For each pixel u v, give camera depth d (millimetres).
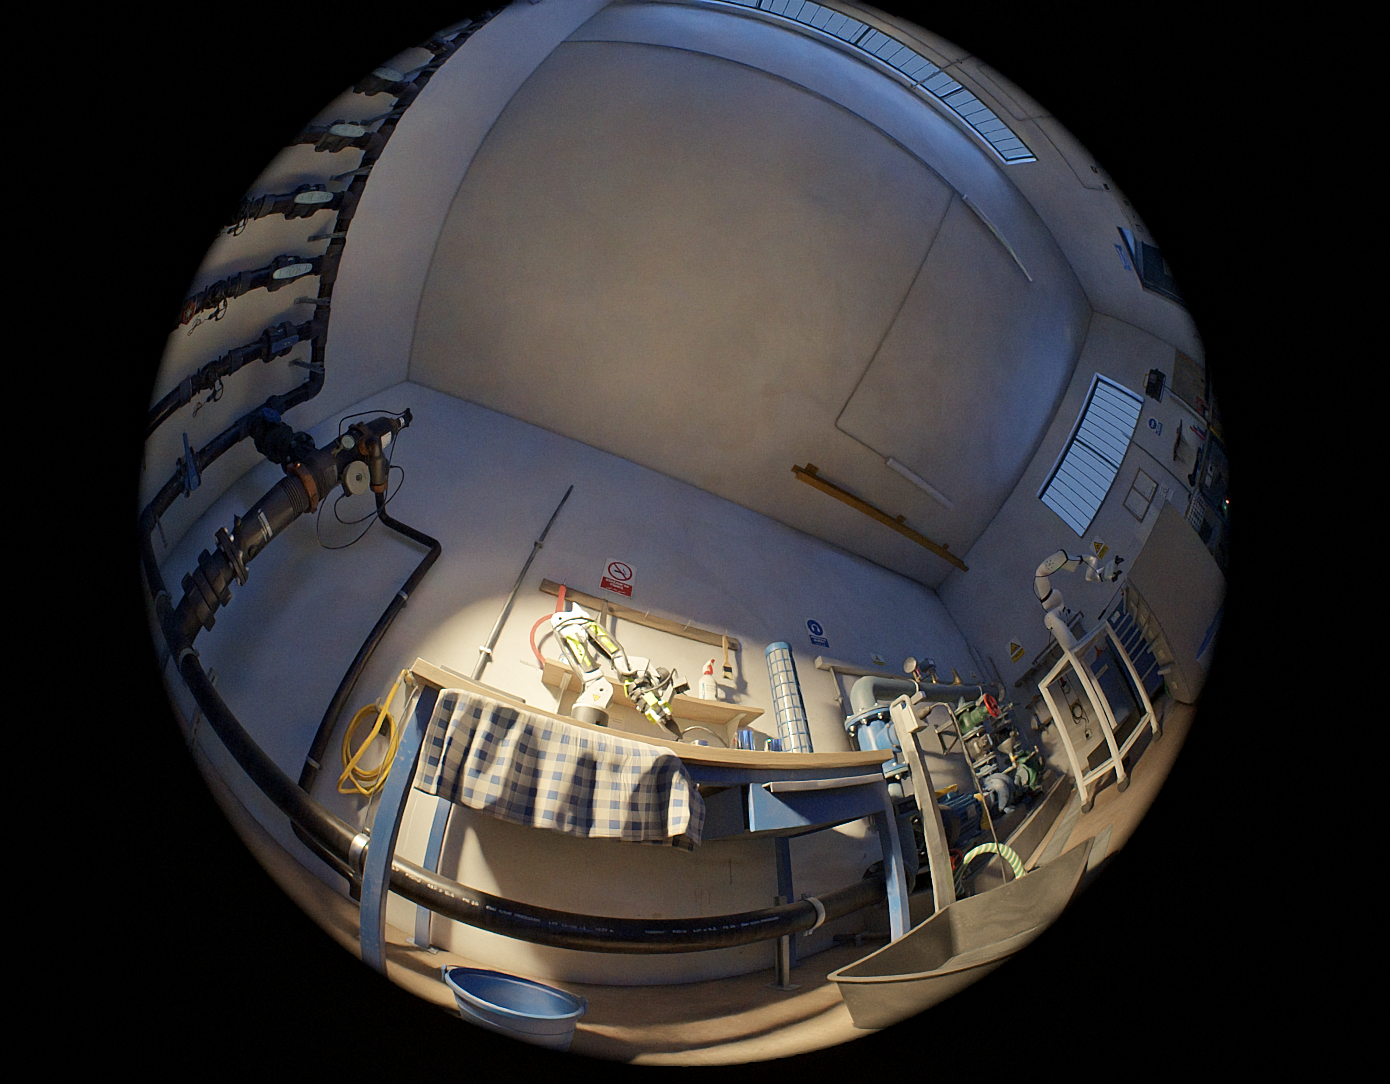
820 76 814
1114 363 1258
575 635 901
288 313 710
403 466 1645
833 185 1582
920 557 3544
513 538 1678
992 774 958
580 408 2688
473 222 1701
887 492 3075
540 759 439
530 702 1071
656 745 592
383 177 700
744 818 569
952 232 1592
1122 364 1121
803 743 1030
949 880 328
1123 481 1323
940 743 1606
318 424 1435
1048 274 1442
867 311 2169
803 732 1066
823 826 737
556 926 281
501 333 2297
